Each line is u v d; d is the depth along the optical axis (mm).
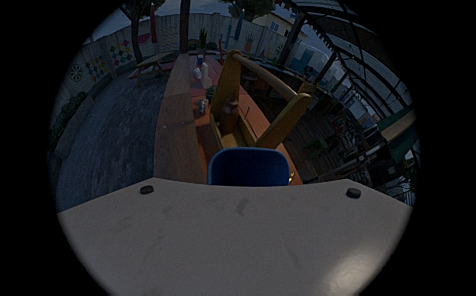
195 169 273
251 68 158
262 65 1324
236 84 293
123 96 1672
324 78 4124
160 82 2154
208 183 68
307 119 2567
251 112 520
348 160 1692
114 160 971
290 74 1585
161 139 292
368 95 1796
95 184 662
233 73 252
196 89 546
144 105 1616
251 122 480
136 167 1056
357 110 5095
